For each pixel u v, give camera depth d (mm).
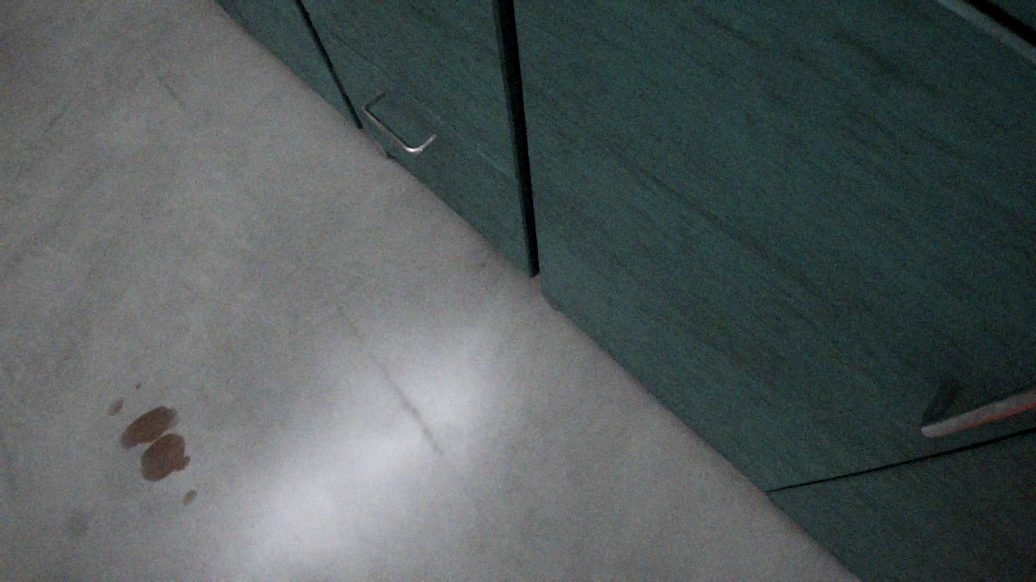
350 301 941
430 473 811
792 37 226
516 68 479
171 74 1228
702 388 591
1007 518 321
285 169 1074
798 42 225
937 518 393
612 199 450
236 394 887
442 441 830
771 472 607
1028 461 275
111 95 1222
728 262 385
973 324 250
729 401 559
